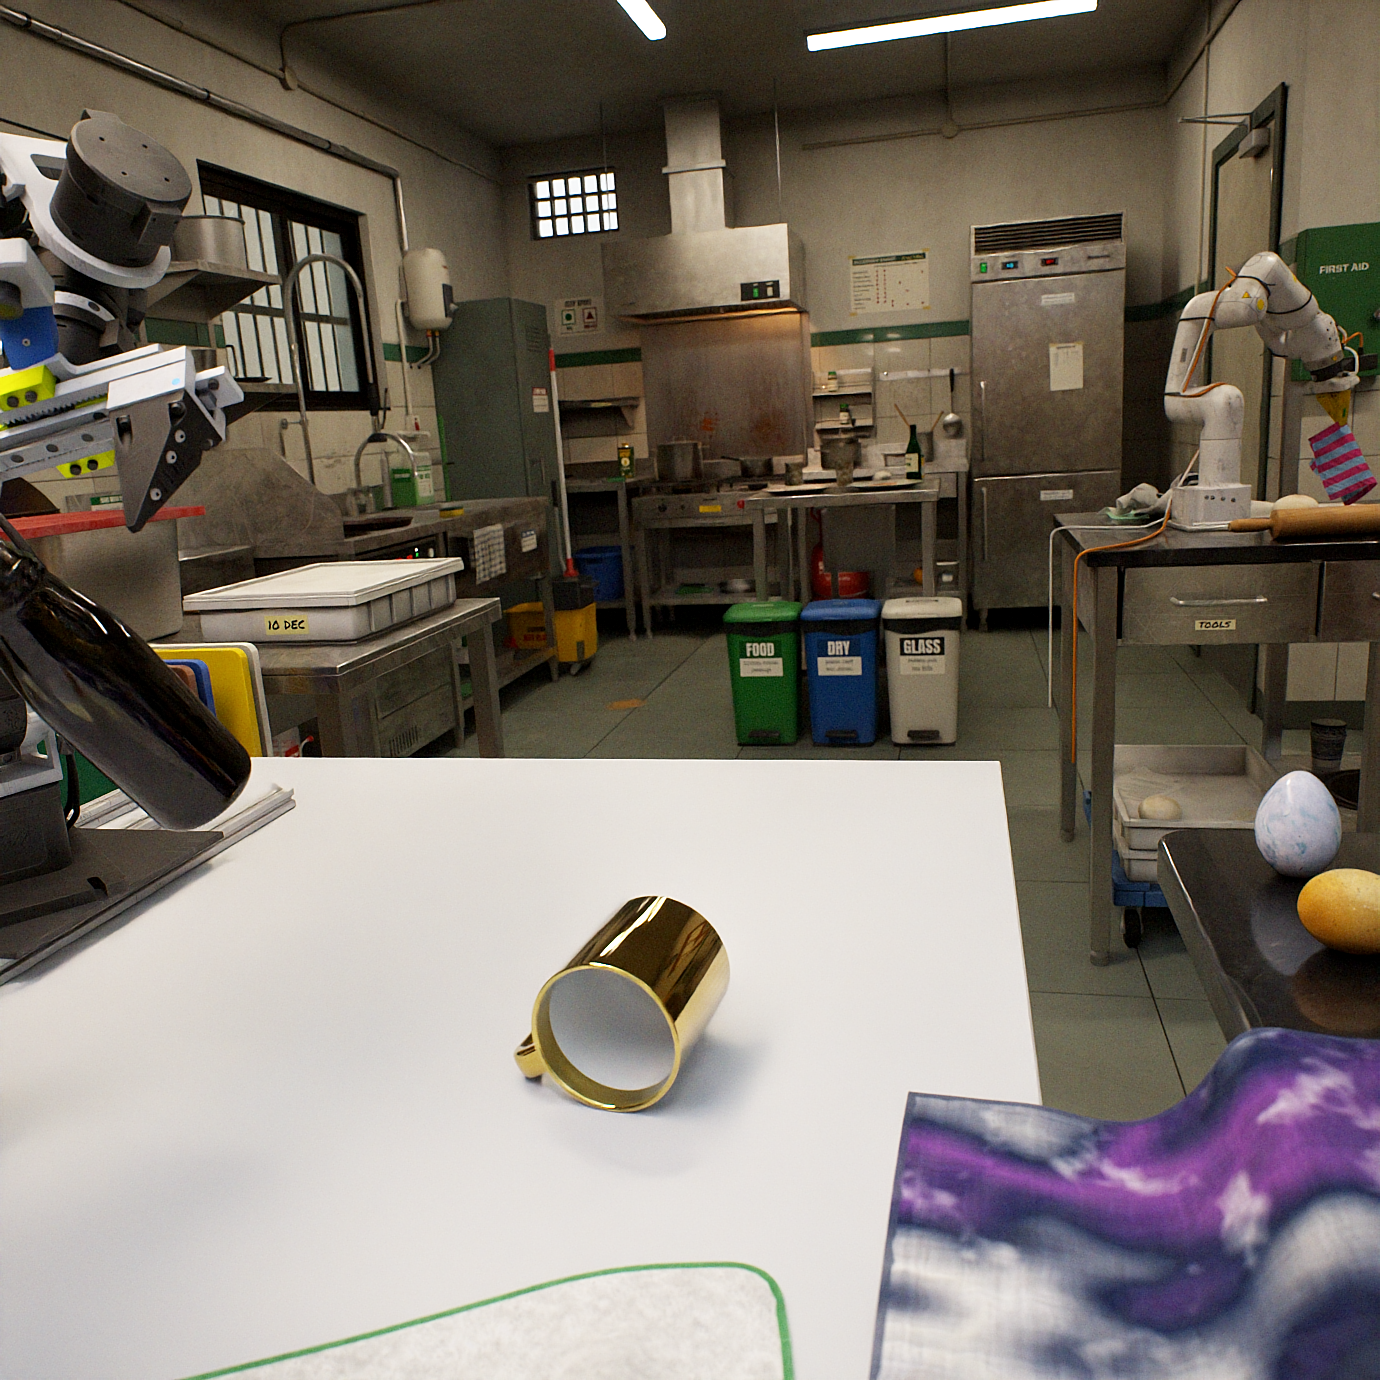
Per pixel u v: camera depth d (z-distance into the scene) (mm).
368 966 763
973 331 5503
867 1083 592
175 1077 642
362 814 1077
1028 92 5837
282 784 1191
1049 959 2414
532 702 5028
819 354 6366
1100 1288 446
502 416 5587
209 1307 467
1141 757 2853
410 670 3962
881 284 6211
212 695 1486
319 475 4618
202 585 3371
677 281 5767
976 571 5762
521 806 1069
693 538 6774
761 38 4909
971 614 6422
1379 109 3435
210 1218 522
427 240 5607
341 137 4827
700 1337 432
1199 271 4936
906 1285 451
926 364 6249
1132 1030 2124
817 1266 467
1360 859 699
